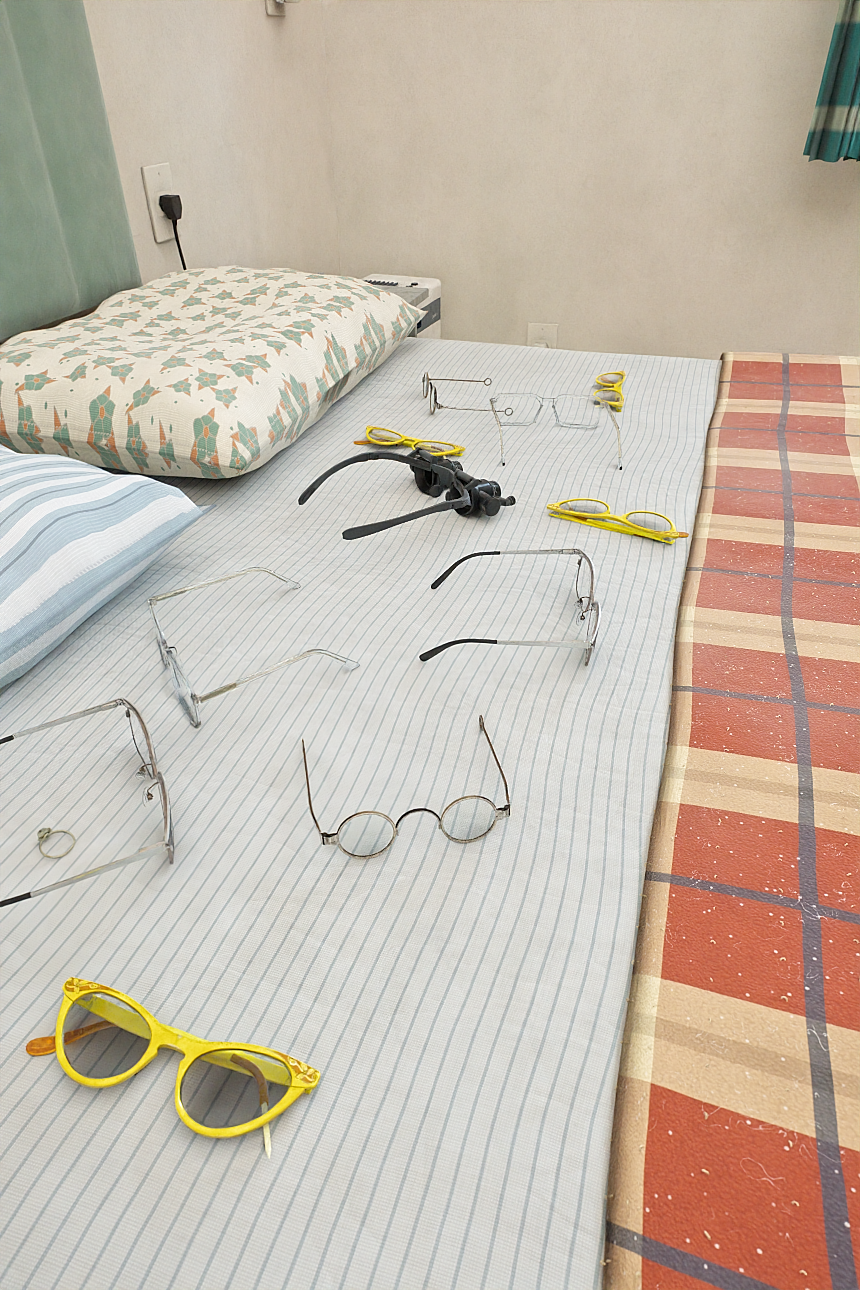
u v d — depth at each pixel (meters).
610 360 1.216
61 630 0.610
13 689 0.603
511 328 2.220
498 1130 0.352
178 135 1.541
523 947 0.422
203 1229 0.324
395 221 2.164
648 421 1.031
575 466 0.921
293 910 0.442
